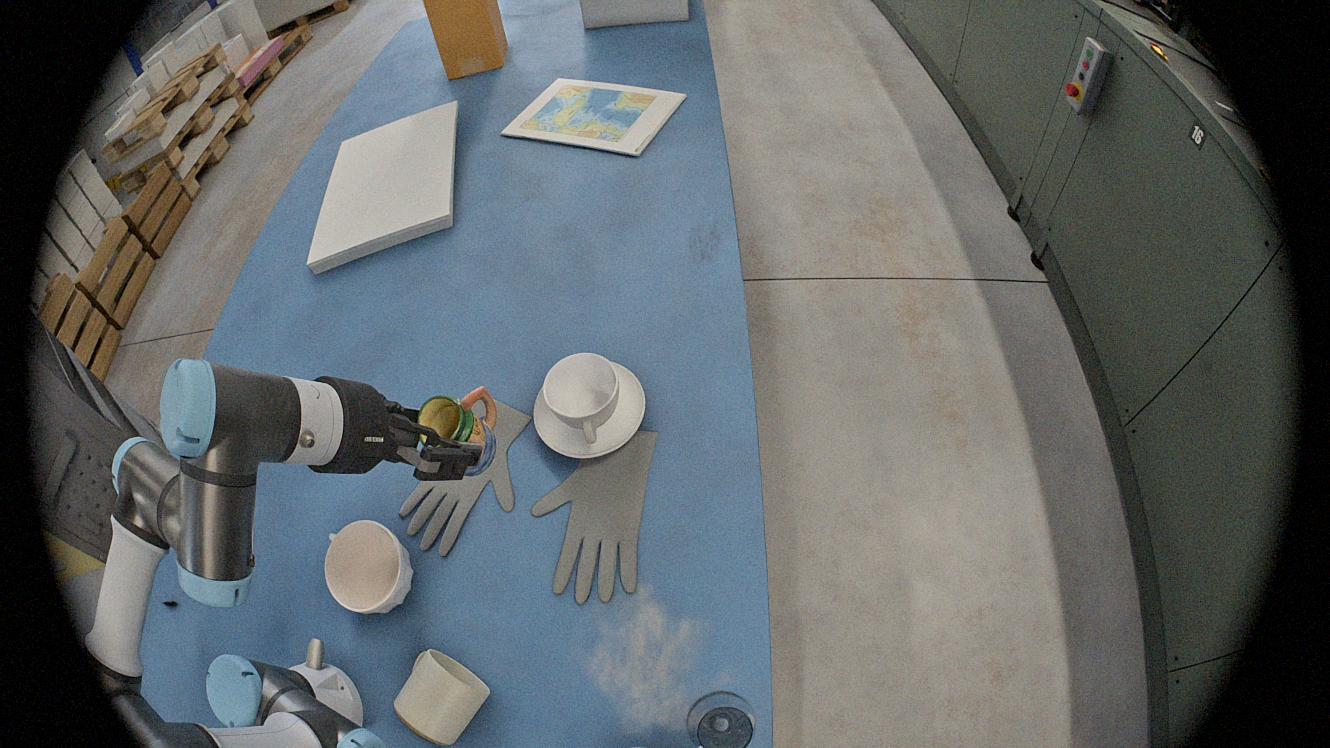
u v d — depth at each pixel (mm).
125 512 276
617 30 1407
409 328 896
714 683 599
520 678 613
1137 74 848
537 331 870
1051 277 1486
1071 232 1323
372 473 765
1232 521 684
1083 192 1224
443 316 902
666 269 914
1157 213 917
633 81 1235
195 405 256
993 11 1443
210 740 263
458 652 631
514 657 627
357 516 731
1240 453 680
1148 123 867
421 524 716
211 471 274
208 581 269
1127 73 885
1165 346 950
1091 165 1157
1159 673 836
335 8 3525
